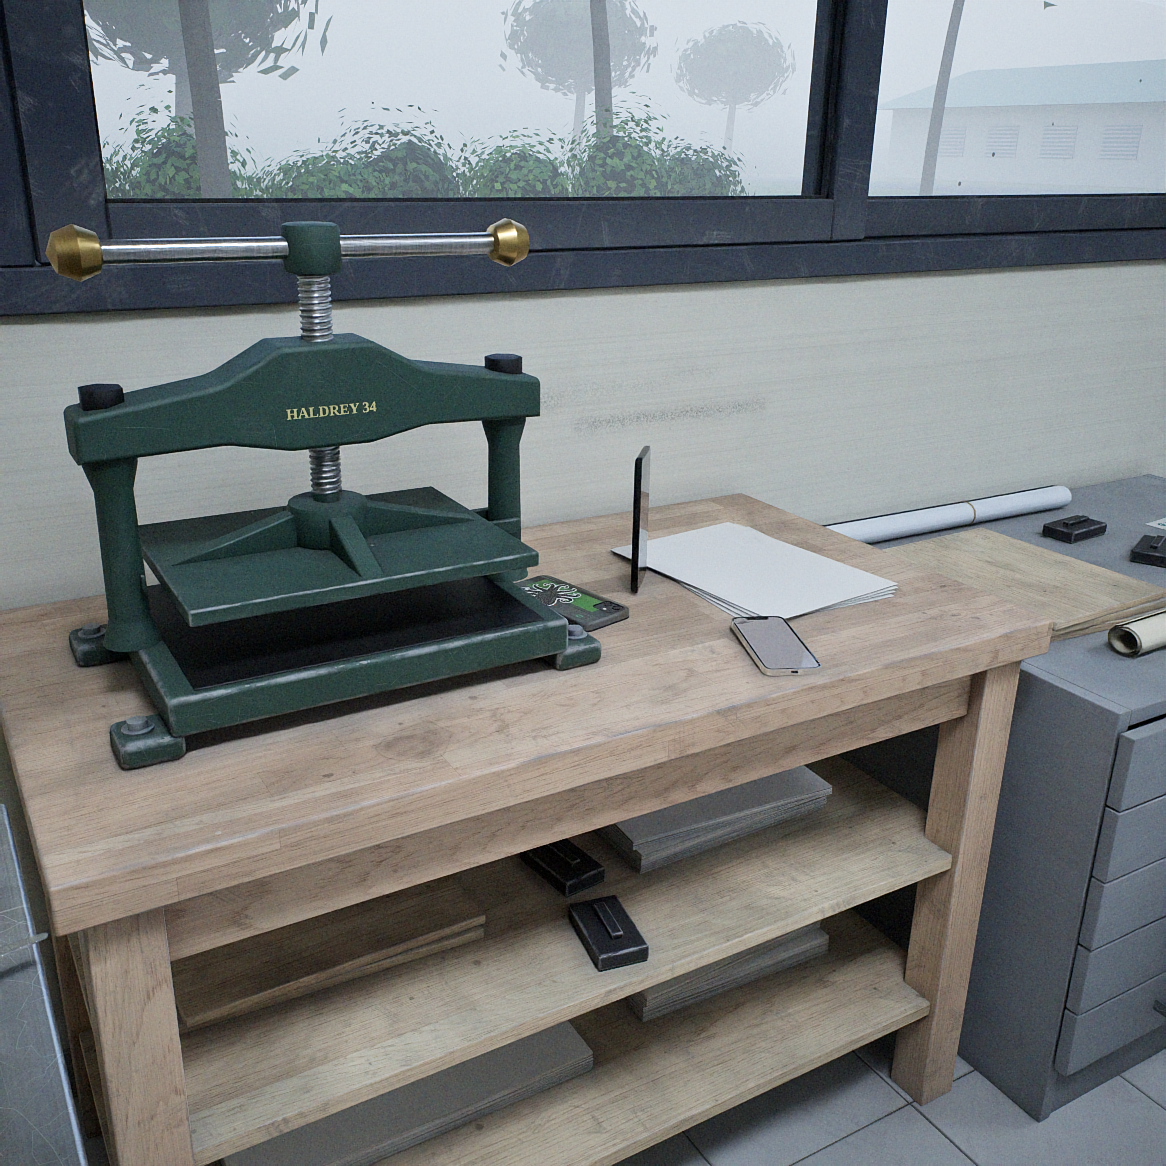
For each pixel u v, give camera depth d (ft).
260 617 3.847
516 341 5.190
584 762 3.514
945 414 6.739
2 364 4.182
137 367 4.415
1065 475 7.479
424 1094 4.432
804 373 6.101
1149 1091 5.387
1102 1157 5.029
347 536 3.687
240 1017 3.868
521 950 4.210
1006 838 5.077
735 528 5.430
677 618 4.440
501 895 4.515
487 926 4.335
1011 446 7.123
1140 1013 5.198
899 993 5.147
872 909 5.932
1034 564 5.732
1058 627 5.043
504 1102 4.490
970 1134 5.128
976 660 4.336
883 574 4.943
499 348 5.158
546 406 5.373
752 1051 4.800
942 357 6.581
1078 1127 5.179
